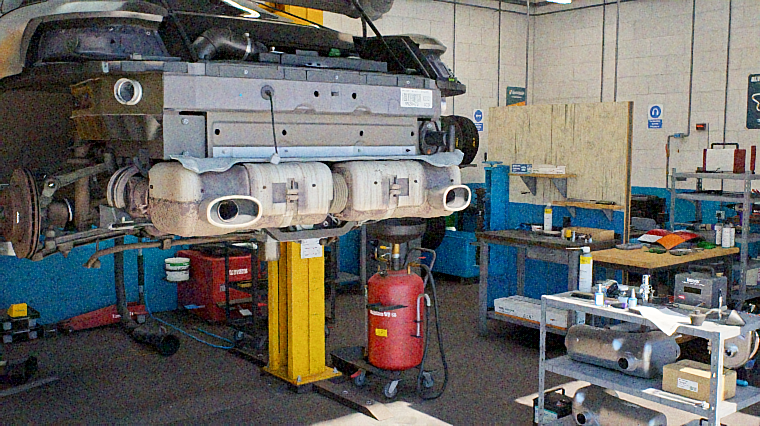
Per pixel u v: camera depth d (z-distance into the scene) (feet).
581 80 33.047
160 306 24.677
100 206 8.426
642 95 30.790
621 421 12.896
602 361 13.140
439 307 25.452
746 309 18.187
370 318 16.817
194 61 7.359
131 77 7.364
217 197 7.054
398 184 8.540
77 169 9.268
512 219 23.099
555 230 21.675
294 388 16.847
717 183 28.570
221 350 20.178
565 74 33.671
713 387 11.140
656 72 30.248
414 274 16.872
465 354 19.881
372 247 27.988
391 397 16.447
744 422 15.144
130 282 23.992
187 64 7.241
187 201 7.091
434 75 9.259
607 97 32.069
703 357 19.681
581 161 21.018
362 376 17.263
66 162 9.894
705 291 12.269
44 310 22.438
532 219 22.492
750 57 27.346
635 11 30.810
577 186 21.171
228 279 20.966
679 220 29.855
